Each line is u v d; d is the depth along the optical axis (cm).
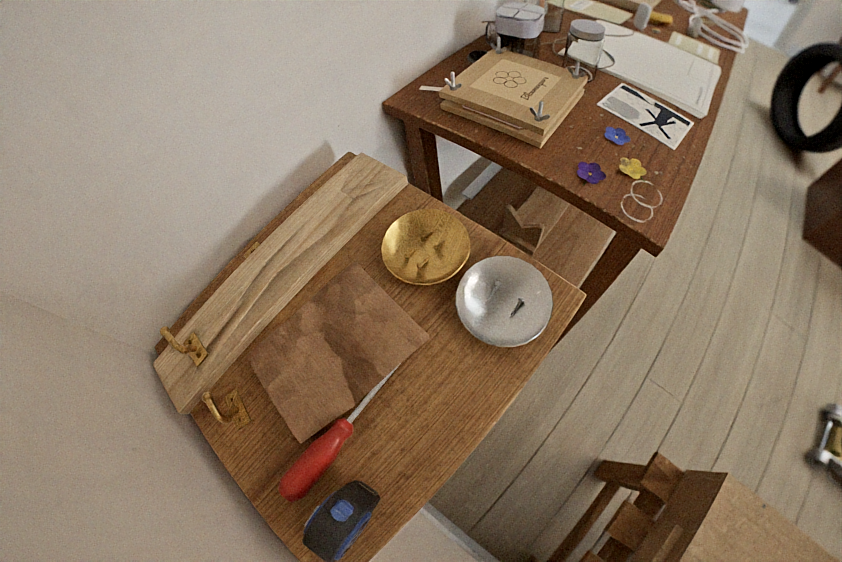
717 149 133.6
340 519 23.2
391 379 34.2
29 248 24.7
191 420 41.2
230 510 31.8
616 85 48.8
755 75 156.8
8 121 17.9
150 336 44.6
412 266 39.0
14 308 24.1
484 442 100.5
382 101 54.8
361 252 41.3
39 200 23.6
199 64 29.5
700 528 39.4
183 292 46.0
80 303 32.7
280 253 41.0
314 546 22.9
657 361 100.4
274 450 32.6
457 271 36.4
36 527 12.8
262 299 38.6
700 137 41.5
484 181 89.2
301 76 40.5
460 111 48.5
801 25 142.9
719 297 104.4
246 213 47.7
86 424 23.7
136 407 32.8
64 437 20.3
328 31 38.6
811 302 94.0
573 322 70.4
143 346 44.4
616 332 107.5
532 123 41.8
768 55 166.6
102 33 20.3
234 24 29.4
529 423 100.6
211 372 35.6
